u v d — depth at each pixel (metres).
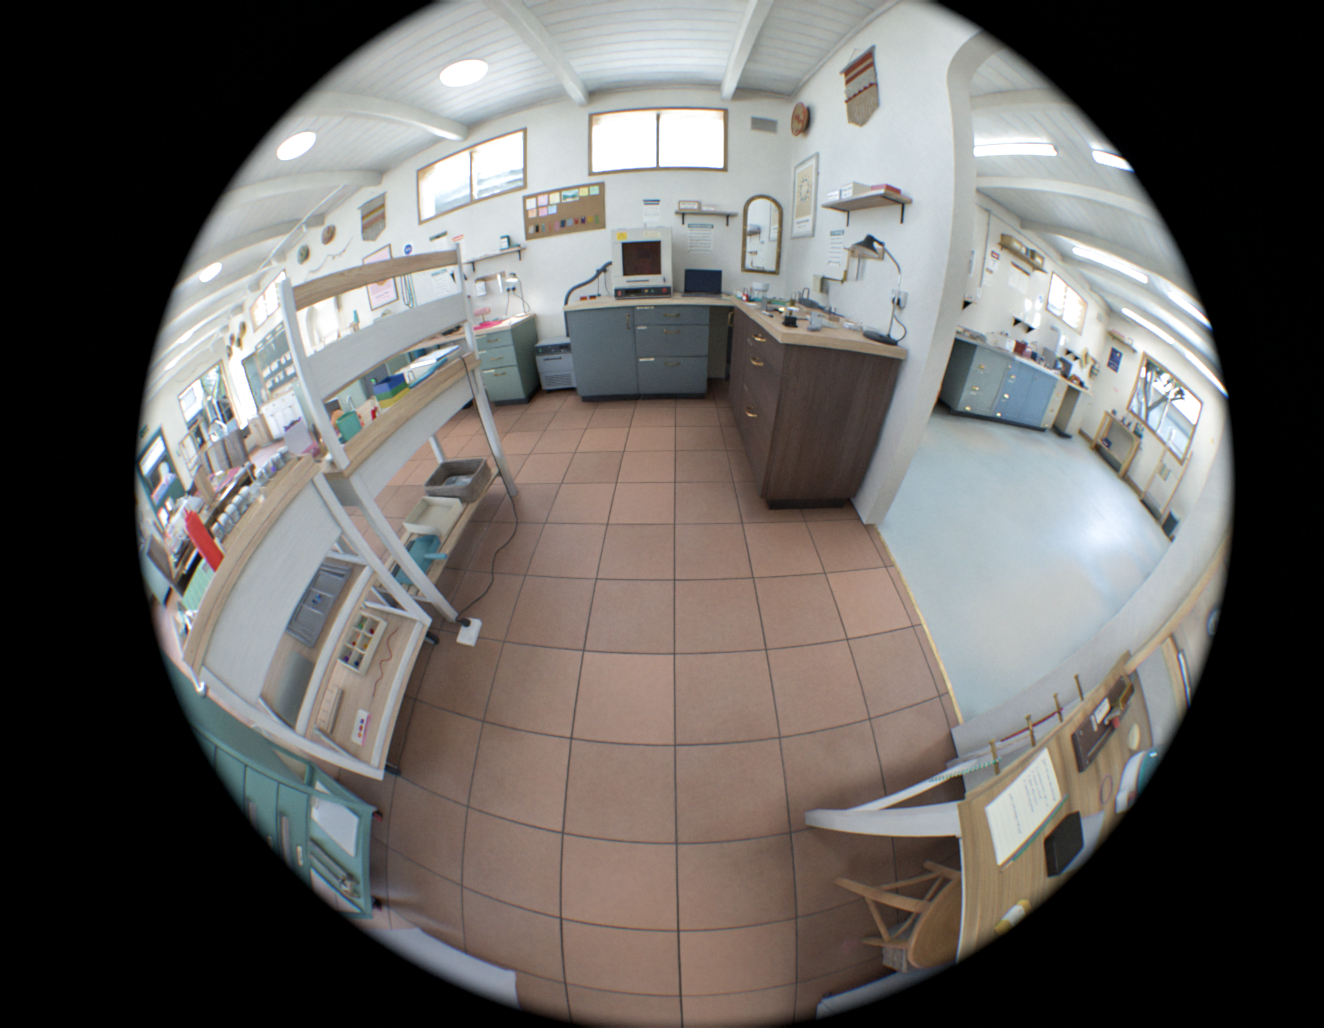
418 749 0.655
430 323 0.895
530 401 2.793
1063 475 2.016
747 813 0.635
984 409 2.689
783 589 1.287
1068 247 1.259
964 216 0.621
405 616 0.933
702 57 0.891
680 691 0.965
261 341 1.840
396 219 1.732
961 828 0.140
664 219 2.210
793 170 1.828
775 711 0.900
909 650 1.012
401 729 0.690
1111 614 0.762
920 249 0.874
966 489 1.810
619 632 1.137
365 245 1.785
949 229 0.680
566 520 1.596
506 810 0.579
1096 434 2.554
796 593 1.269
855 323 1.375
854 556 1.410
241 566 0.230
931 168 0.605
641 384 2.582
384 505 1.641
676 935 0.291
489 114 1.219
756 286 1.932
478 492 1.443
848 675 0.973
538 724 0.836
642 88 1.318
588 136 1.627
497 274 2.353
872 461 1.495
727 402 2.702
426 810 0.483
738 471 1.929
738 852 0.533
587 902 0.370
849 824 0.397
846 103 0.809
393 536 0.802
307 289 0.332
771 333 1.204
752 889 0.424
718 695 0.953
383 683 0.706
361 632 0.800
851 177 1.144
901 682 0.916
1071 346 2.386
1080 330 2.176
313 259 1.570
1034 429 2.862
